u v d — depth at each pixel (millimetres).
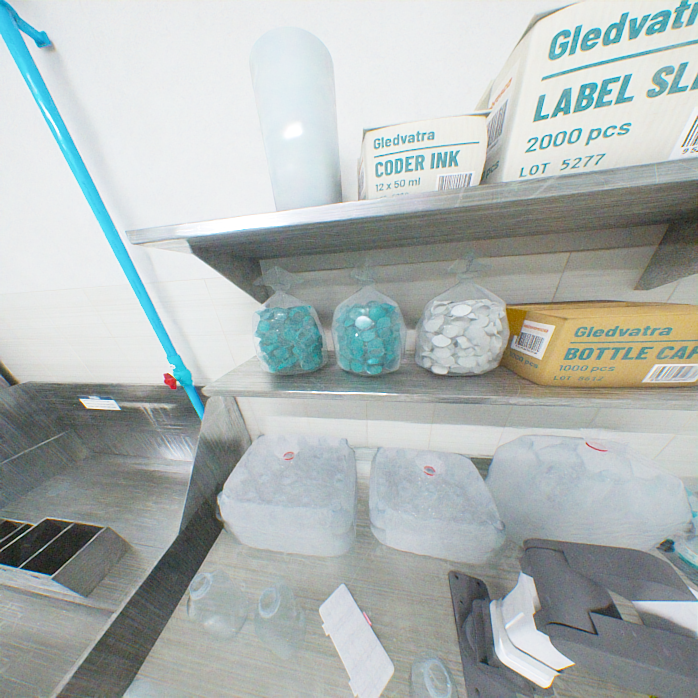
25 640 465
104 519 712
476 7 300
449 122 219
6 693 403
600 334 284
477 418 631
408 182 243
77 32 370
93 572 497
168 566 481
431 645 368
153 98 397
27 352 788
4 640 467
